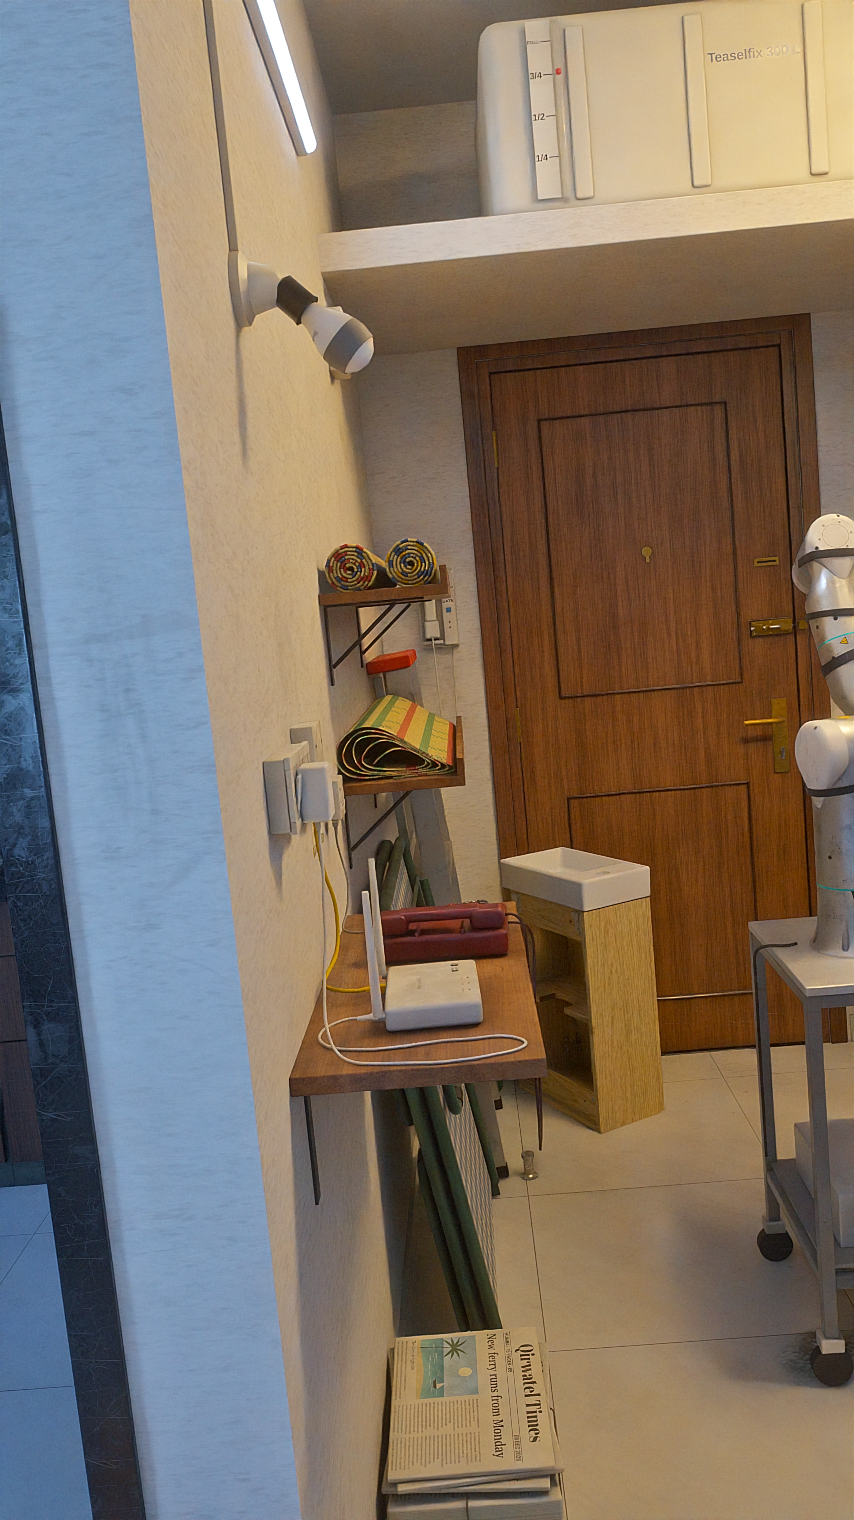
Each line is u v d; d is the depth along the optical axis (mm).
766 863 3549
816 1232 2061
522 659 3490
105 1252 1107
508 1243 2638
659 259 2662
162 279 1017
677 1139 3062
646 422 3402
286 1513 1144
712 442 3405
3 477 1023
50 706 1054
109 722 1054
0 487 1024
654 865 3557
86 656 1048
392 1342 2090
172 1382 1130
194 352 1125
